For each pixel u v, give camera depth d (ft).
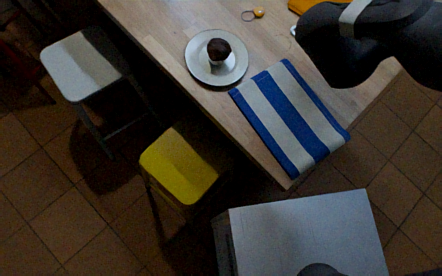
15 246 4.930
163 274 5.046
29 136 5.473
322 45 1.802
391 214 5.772
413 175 6.060
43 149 5.433
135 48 6.225
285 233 2.436
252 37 3.061
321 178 5.834
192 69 2.820
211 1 3.135
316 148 2.734
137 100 5.899
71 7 6.348
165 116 5.864
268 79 2.897
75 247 5.023
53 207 5.167
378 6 1.435
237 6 3.152
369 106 6.417
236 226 2.410
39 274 4.849
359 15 1.481
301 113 2.838
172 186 3.379
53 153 5.432
